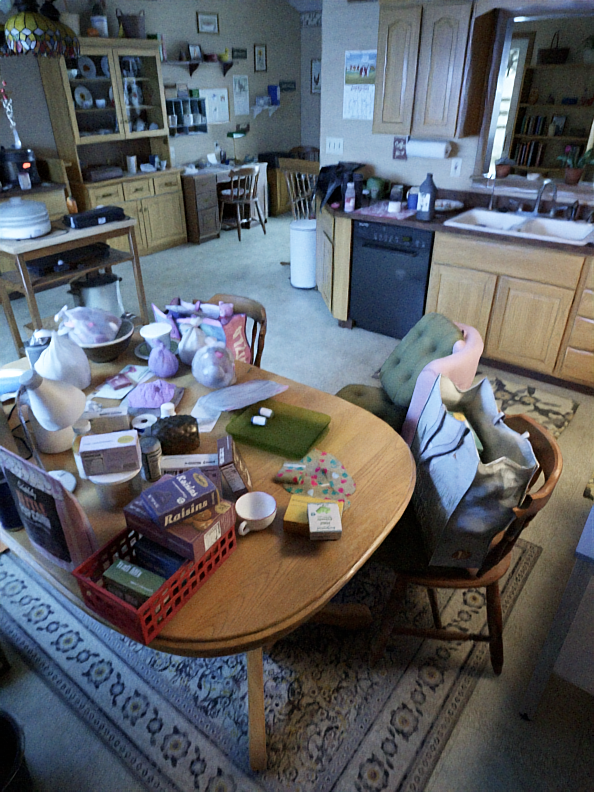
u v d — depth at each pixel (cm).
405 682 177.5
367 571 217.0
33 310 335.4
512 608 201.8
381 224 361.8
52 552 120.9
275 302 474.1
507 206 364.1
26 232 322.2
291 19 714.4
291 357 382.3
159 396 180.5
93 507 140.8
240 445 163.7
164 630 109.5
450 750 160.3
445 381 170.5
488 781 153.2
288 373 362.1
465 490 140.7
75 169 518.1
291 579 120.2
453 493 144.5
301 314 450.1
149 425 157.6
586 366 318.1
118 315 392.3
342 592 208.4
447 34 316.0
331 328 424.9
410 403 217.6
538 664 154.1
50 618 199.7
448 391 171.9
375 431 169.3
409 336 237.0
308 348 394.5
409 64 335.8
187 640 108.2
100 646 189.7
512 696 174.0
